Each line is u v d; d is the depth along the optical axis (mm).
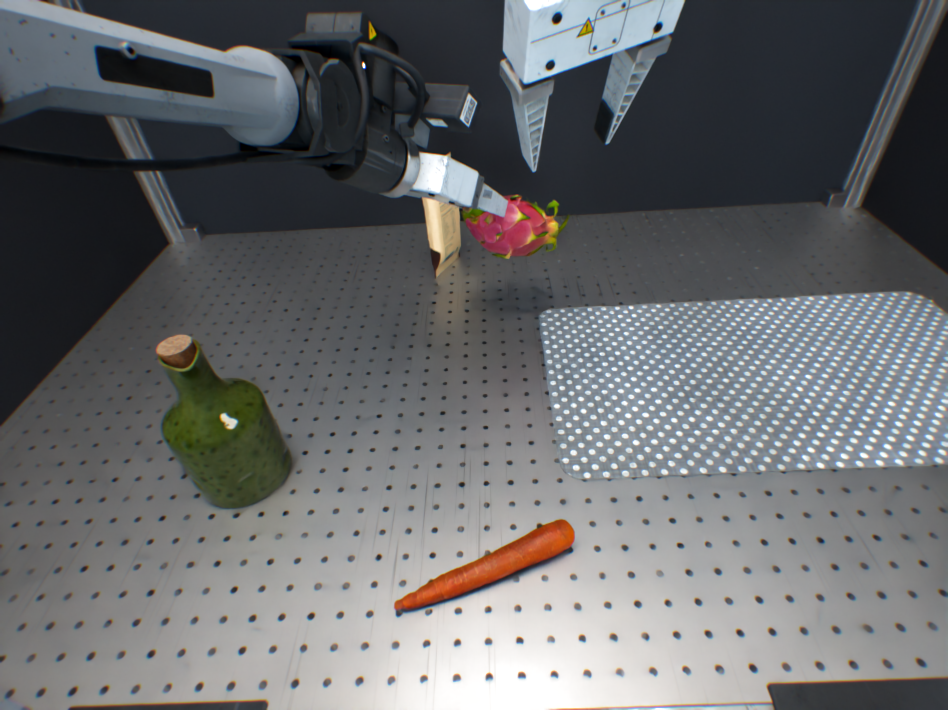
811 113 869
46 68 192
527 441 573
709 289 776
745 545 469
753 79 834
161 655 424
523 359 677
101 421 630
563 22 298
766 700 379
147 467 573
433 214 763
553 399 618
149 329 771
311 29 394
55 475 571
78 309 757
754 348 669
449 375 661
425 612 440
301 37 384
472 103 450
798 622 418
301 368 686
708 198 964
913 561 451
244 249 946
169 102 242
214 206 961
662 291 778
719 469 531
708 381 628
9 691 410
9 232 655
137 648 429
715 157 915
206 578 472
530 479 535
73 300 749
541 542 453
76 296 755
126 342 749
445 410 615
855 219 915
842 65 823
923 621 414
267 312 789
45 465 582
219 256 930
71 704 400
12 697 406
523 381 646
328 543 492
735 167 927
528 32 295
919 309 712
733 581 445
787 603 429
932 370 622
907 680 344
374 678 403
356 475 550
